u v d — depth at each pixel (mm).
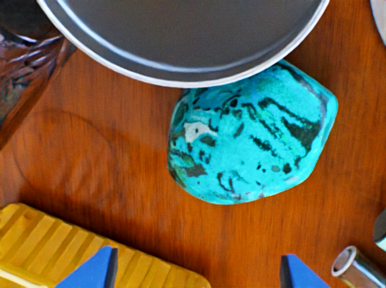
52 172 474
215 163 356
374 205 426
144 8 340
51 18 295
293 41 275
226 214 456
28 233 455
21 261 518
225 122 352
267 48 291
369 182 420
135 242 486
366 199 426
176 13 347
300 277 231
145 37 321
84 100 441
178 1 358
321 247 451
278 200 441
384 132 402
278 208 444
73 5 306
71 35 297
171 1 356
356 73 389
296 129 346
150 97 428
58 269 512
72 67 432
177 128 370
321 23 381
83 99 441
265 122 346
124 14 328
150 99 429
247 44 308
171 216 468
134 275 496
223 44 318
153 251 486
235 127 349
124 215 477
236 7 355
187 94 385
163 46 318
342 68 390
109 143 452
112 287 233
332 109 349
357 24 376
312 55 391
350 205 431
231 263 474
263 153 350
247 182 361
